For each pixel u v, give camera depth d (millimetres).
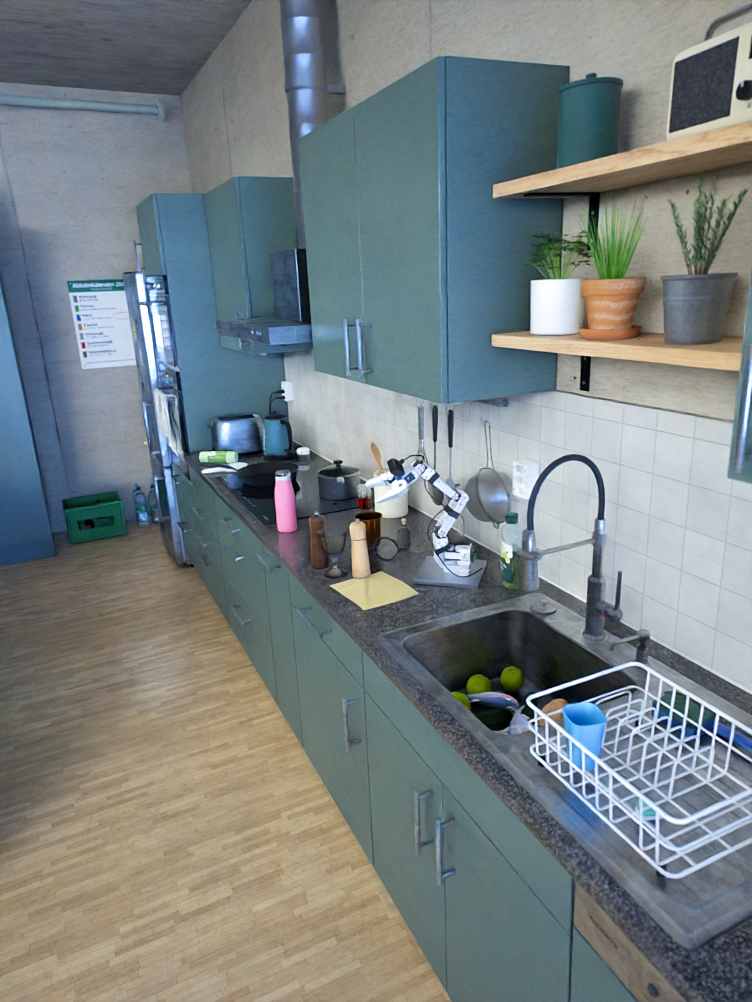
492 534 2235
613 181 1418
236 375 3787
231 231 3153
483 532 2282
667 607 1615
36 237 4871
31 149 4736
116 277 5141
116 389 5334
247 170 3927
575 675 1686
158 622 3877
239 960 1930
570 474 1843
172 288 3539
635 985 1006
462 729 1371
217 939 1994
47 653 3607
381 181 1804
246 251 3076
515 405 2010
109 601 4171
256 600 2826
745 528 1396
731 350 1147
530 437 1971
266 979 1875
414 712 1555
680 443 1503
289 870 2207
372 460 3002
